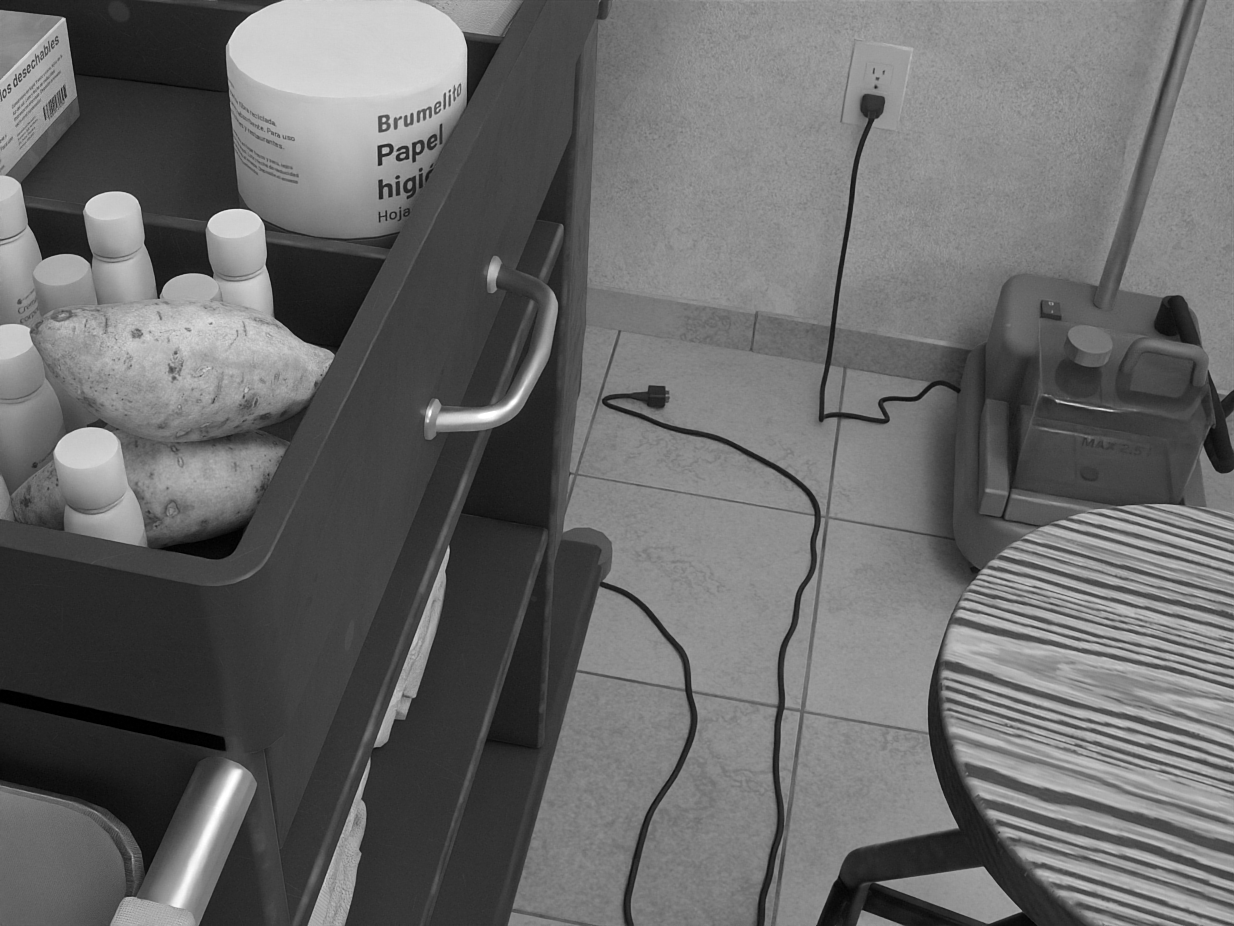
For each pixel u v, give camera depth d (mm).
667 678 1837
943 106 1999
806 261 2195
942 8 1912
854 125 2042
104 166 830
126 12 868
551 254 1106
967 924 1295
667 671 1845
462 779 1141
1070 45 1909
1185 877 719
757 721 1796
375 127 713
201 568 515
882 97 1995
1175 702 800
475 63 851
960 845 1105
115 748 583
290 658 567
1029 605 847
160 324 554
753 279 2232
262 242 651
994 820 741
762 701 1819
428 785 1135
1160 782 761
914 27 1936
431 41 745
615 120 2106
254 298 659
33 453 601
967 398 2029
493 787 1507
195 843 545
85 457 538
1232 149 1953
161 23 869
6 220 658
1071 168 2020
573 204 1132
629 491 2069
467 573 1293
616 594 1931
